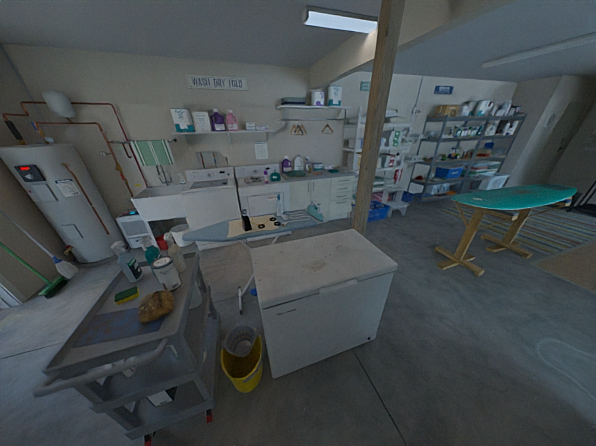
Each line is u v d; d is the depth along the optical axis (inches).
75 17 59.74
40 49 80.25
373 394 50.84
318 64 103.23
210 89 103.46
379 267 46.24
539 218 141.32
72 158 87.19
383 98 47.13
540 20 67.06
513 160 180.69
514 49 92.90
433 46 86.69
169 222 127.26
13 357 61.08
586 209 141.99
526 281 86.04
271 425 45.93
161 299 36.14
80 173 90.17
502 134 170.64
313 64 107.78
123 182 109.46
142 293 41.80
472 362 57.29
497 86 164.33
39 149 77.90
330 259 49.35
